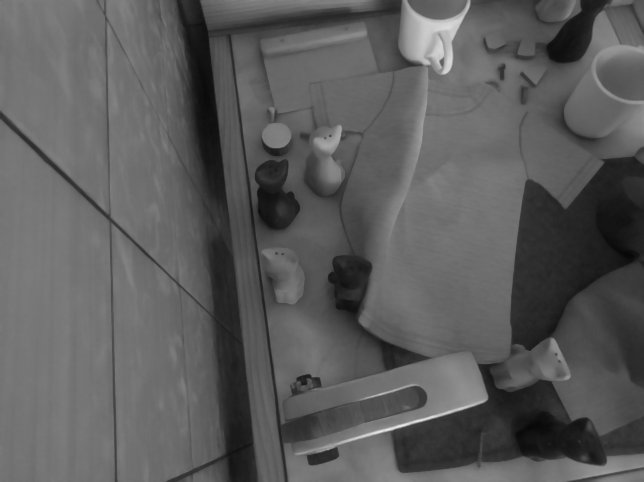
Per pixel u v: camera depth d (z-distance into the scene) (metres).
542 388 0.524
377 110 0.642
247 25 0.692
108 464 0.229
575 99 0.601
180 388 0.374
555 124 0.642
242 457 0.617
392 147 0.611
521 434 0.498
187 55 0.669
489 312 0.549
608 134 0.620
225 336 0.629
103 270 0.258
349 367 0.536
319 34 0.662
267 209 0.553
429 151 0.621
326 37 0.660
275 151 0.610
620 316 0.516
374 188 0.587
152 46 0.460
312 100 0.645
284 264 0.466
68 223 0.225
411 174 0.589
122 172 0.315
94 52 0.296
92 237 0.250
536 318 0.551
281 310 0.557
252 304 0.561
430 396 0.396
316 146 0.508
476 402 0.408
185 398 0.385
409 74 0.649
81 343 0.220
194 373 0.427
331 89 0.649
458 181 0.603
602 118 0.581
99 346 0.238
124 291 0.284
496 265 0.566
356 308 0.546
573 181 0.604
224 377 0.576
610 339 0.535
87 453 0.210
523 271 0.569
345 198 0.598
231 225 0.594
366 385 0.404
